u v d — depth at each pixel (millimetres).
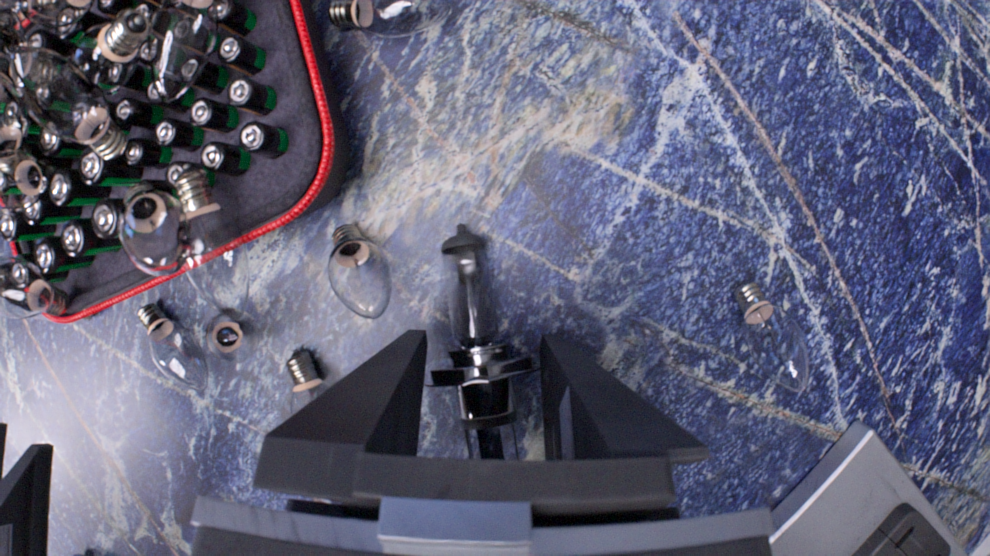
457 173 181
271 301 188
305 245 185
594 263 186
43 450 142
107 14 127
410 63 176
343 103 178
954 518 207
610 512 73
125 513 206
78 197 133
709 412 194
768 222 183
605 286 187
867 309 188
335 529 65
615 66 175
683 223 183
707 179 181
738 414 195
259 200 150
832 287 187
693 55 174
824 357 191
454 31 174
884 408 195
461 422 164
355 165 181
